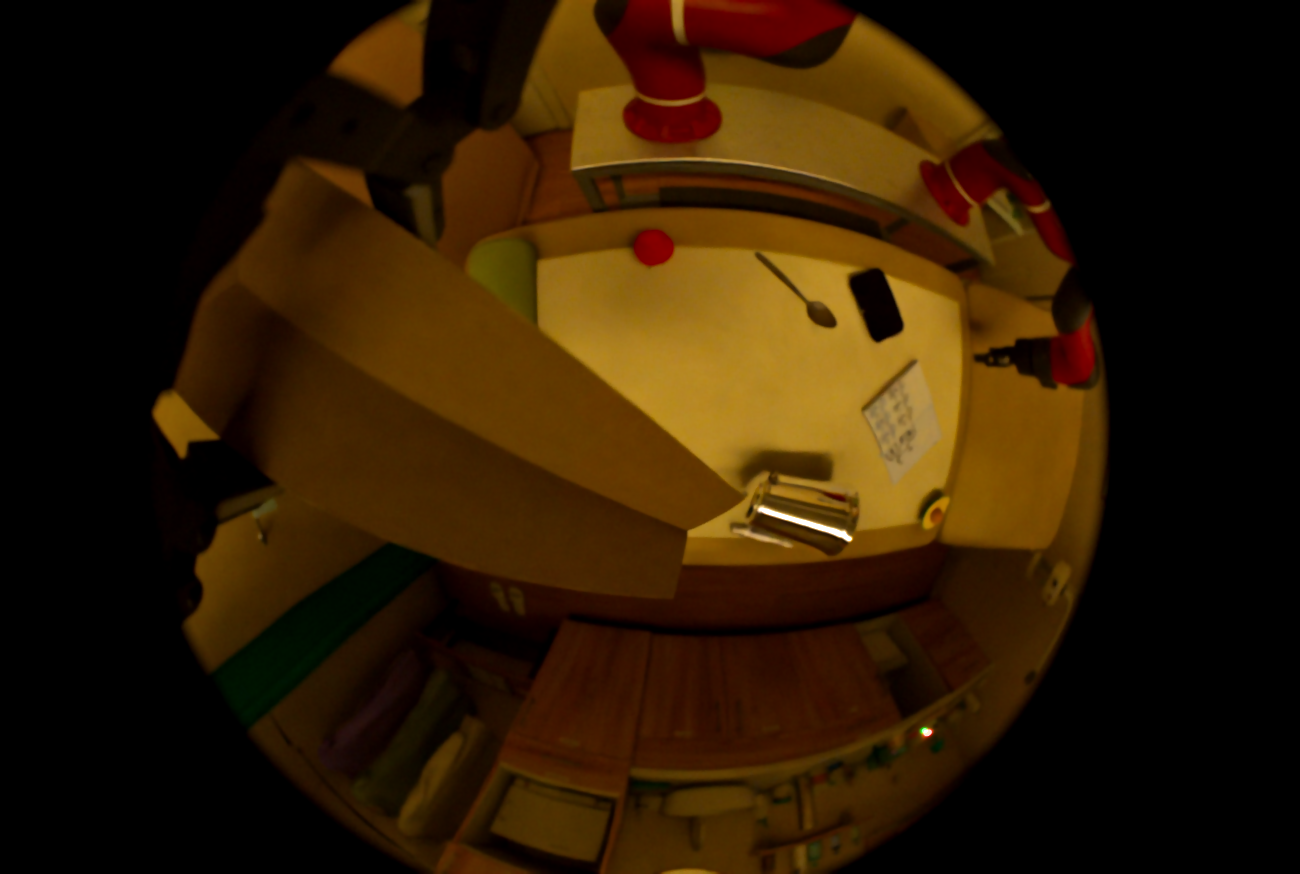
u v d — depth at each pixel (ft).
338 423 0.172
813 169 1.049
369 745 1.307
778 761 1.611
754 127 1.034
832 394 1.369
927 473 1.310
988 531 1.000
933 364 1.159
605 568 0.370
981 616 1.682
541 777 1.632
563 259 1.458
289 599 1.749
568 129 2.950
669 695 3.015
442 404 0.239
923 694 1.636
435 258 0.166
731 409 1.494
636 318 1.474
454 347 0.212
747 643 3.827
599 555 0.365
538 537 0.308
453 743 1.838
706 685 3.123
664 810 1.363
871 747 1.266
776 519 1.249
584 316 1.514
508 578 4.966
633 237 1.371
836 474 1.455
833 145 0.934
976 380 1.043
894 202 0.947
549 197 3.328
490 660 4.872
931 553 3.386
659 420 1.573
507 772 1.752
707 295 1.384
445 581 5.449
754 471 1.542
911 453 1.291
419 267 0.165
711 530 1.662
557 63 1.448
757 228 1.239
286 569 1.872
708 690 3.028
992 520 0.976
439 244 2.165
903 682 2.305
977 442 1.095
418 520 0.220
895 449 1.320
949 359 1.110
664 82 0.709
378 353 0.187
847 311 1.245
